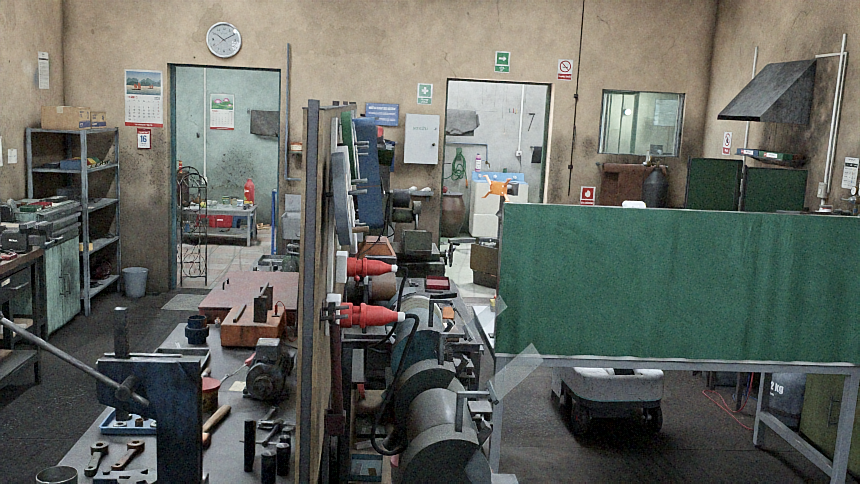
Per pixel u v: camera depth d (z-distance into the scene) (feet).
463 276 28.854
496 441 11.899
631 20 24.003
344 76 23.699
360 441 12.981
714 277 11.612
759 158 21.148
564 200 24.798
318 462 6.192
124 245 24.095
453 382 7.523
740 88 22.380
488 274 27.108
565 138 24.471
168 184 23.998
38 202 19.382
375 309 6.482
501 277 11.419
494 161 38.298
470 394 5.935
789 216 11.527
